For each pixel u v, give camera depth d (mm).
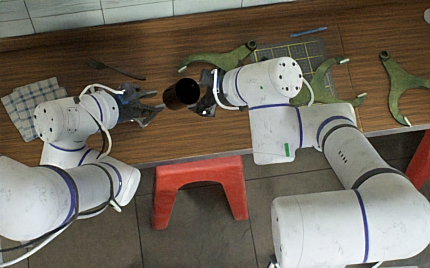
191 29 2536
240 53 2491
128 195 2110
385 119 2429
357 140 1834
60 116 2023
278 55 2503
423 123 2426
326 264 1515
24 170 1552
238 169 2712
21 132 2395
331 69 2490
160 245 3060
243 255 3049
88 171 1864
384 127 2420
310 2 2509
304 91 2446
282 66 2018
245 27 2541
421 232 1497
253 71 2063
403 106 2446
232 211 3014
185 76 2475
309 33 2535
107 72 2477
